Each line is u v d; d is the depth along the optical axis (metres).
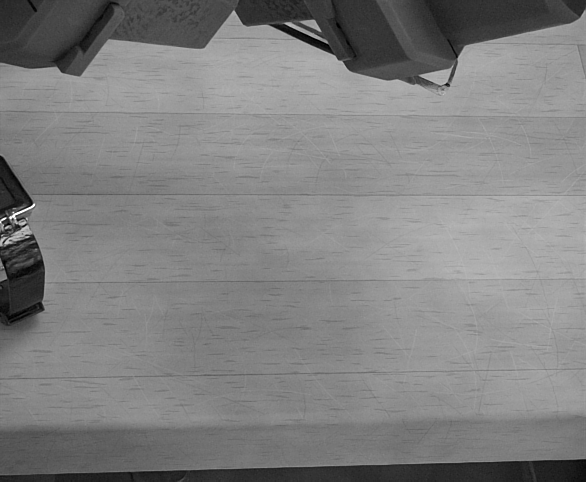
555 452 0.630
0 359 0.583
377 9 0.461
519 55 0.702
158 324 0.601
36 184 0.628
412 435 0.605
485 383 0.607
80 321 0.597
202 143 0.651
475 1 0.466
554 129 0.681
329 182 0.649
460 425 0.602
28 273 0.561
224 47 0.680
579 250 0.648
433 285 0.628
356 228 0.638
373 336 0.611
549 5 0.457
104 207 0.627
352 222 0.639
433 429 0.603
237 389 0.591
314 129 0.663
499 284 0.633
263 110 0.664
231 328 0.605
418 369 0.606
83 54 0.429
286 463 0.614
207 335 0.601
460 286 0.630
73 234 0.618
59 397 0.578
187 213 0.631
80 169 0.635
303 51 0.685
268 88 0.671
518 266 0.639
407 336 0.614
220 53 0.678
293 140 0.658
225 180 0.642
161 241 0.622
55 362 0.586
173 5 0.468
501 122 0.679
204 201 0.635
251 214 0.635
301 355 0.602
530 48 0.705
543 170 0.668
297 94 0.672
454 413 0.599
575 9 0.463
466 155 0.667
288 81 0.675
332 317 0.614
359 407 0.594
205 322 0.604
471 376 0.608
